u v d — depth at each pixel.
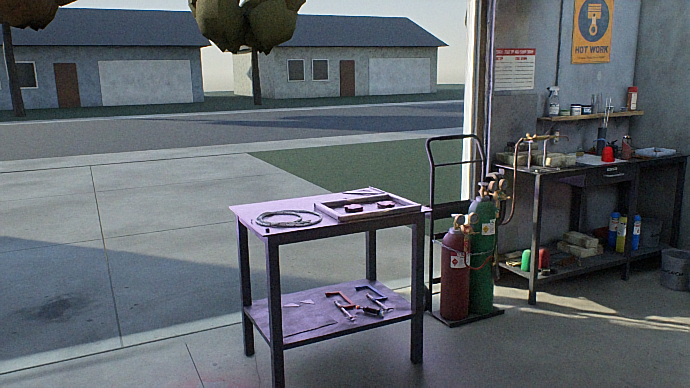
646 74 4.363
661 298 3.733
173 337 3.302
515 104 3.956
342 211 2.777
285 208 2.857
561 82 4.130
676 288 3.861
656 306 3.611
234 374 2.889
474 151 3.908
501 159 3.875
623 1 4.252
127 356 3.091
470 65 3.843
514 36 3.853
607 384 2.739
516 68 3.909
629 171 3.828
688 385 2.717
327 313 2.905
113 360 3.051
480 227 3.389
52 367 2.988
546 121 4.104
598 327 3.337
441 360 2.992
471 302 3.522
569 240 4.165
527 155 3.772
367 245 3.314
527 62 3.943
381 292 3.165
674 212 4.189
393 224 2.725
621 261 3.988
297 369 2.927
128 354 3.113
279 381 2.607
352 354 3.072
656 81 4.295
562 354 3.032
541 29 3.948
